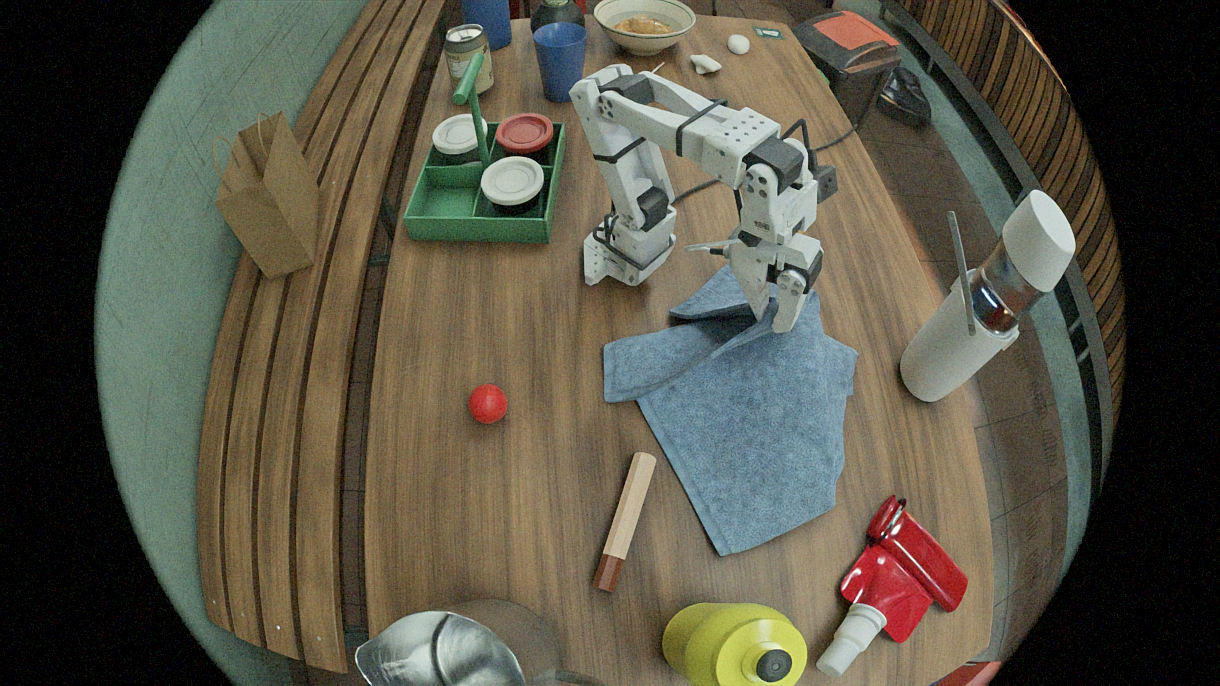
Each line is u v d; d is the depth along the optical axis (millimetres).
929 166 1804
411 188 658
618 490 482
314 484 756
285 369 853
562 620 422
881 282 600
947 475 482
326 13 1260
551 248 611
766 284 430
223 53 741
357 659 253
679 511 473
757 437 473
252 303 936
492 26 773
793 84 792
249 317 922
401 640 320
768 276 395
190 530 660
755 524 447
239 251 982
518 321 565
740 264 400
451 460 491
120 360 511
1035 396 1320
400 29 1426
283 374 848
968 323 397
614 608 428
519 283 587
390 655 305
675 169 676
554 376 536
